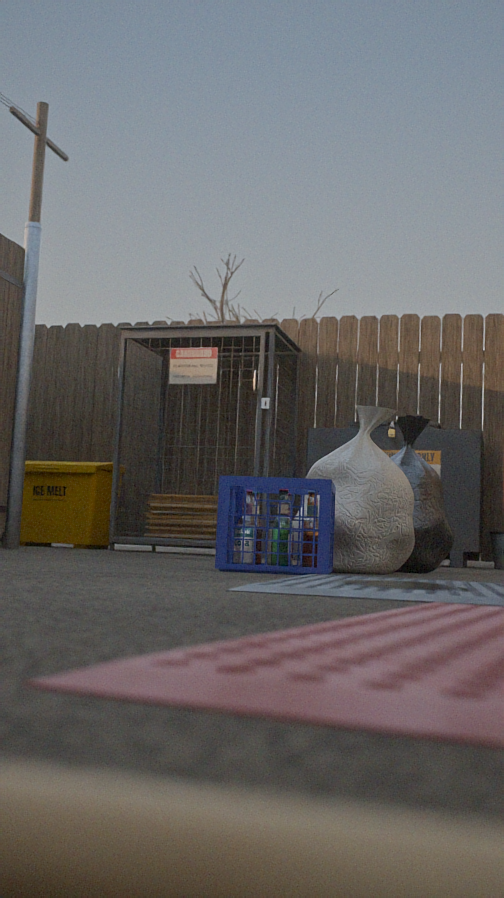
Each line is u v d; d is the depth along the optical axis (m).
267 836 0.143
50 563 2.627
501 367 6.387
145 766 0.315
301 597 1.429
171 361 6.115
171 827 0.146
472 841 0.139
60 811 0.150
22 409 5.183
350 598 1.465
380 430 5.758
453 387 6.462
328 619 1.008
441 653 0.606
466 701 0.412
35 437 7.312
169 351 6.942
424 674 0.497
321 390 6.717
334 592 1.495
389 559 3.056
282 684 0.443
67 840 0.146
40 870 0.145
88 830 0.146
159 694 0.443
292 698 0.427
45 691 0.457
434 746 0.369
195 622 0.894
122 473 6.863
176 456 6.900
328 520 2.573
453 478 5.601
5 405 5.074
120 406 6.182
